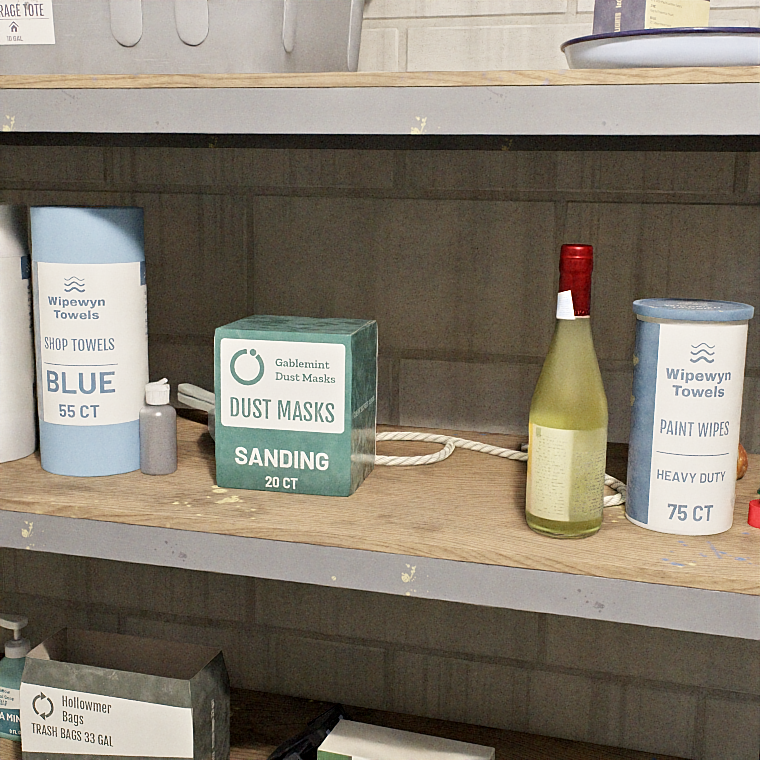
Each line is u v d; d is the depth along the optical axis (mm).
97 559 1578
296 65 1060
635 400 1001
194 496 1078
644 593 901
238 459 1098
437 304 1373
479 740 1406
